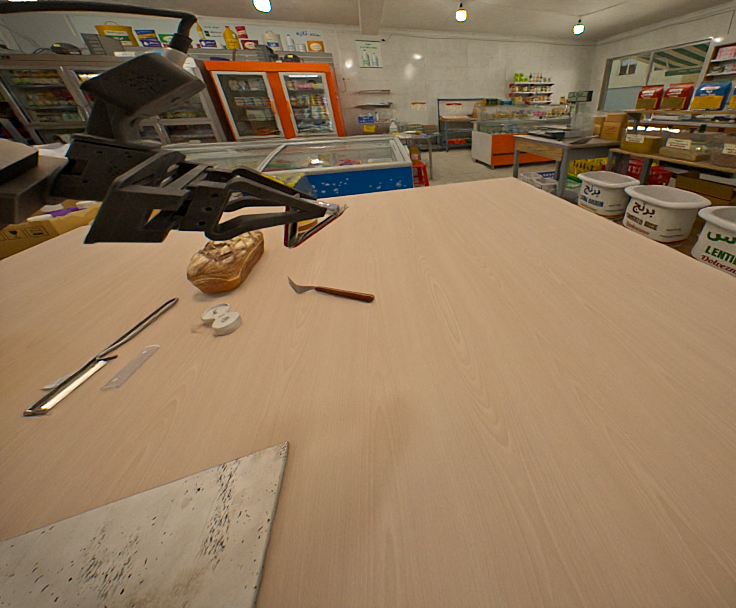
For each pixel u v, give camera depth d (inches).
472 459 9.87
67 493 9.23
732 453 9.88
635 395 11.90
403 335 15.31
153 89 5.93
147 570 7.49
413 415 11.33
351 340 15.06
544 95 236.16
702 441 10.24
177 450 10.33
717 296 17.79
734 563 7.53
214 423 11.20
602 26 189.86
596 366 13.25
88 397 12.34
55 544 7.98
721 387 12.15
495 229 28.12
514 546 7.91
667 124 121.07
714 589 7.14
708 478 9.24
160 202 4.95
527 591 7.17
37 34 135.34
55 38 137.67
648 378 12.62
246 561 7.60
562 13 160.60
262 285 19.97
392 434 10.68
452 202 36.29
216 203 6.29
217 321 15.82
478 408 11.53
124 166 6.12
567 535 8.09
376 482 9.33
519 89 218.09
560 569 7.50
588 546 7.88
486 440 10.42
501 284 19.47
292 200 7.69
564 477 9.34
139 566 7.56
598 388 12.23
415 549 7.89
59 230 33.53
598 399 11.78
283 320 16.60
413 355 14.06
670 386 12.25
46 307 18.19
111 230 4.64
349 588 7.28
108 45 128.79
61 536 8.13
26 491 9.30
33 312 17.76
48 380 13.18
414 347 14.53
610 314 16.49
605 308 16.98
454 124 221.37
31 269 22.73
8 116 125.86
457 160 174.38
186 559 7.66
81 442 10.65
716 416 11.04
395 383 12.66
